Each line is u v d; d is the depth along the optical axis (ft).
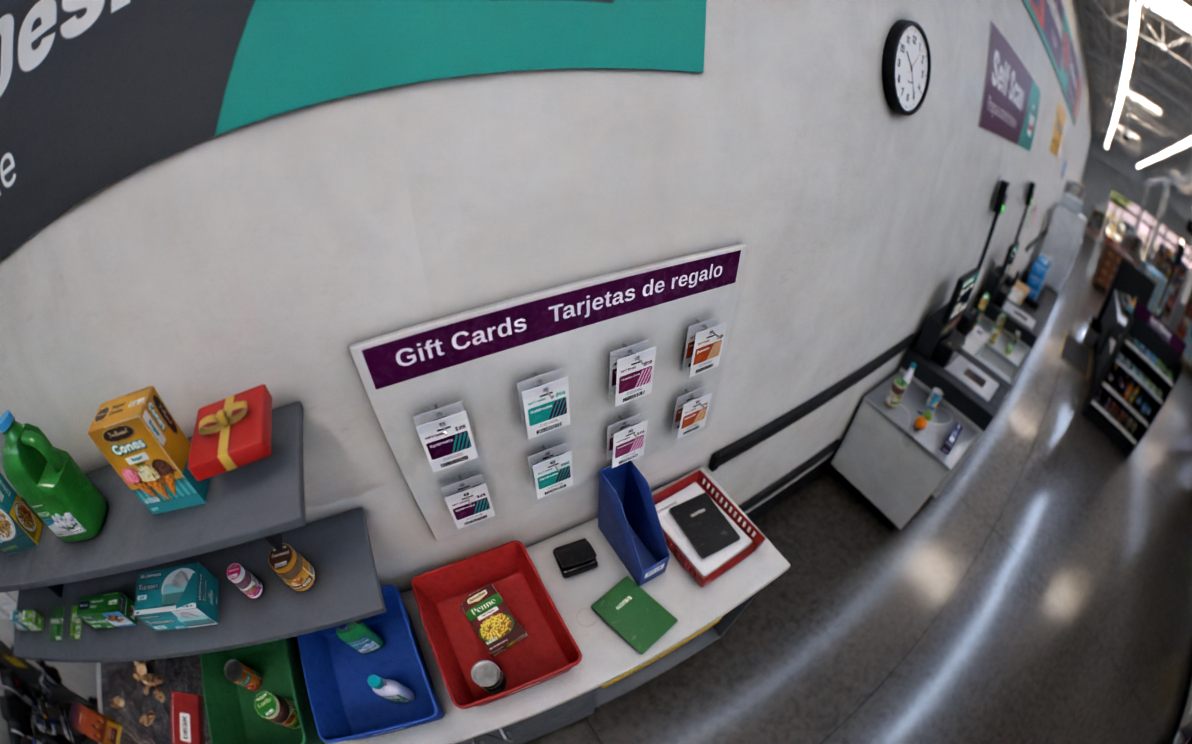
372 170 1.877
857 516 7.494
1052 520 6.183
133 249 1.342
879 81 3.161
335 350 2.266
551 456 3.442
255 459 1.601
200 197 1.461
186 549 1.375
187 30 0.991
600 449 3.855
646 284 3.061
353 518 2.844
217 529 1.503
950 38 3.337
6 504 0.741
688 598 3.794
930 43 3.215
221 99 1.279
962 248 6.783
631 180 2.619
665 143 2.579
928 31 3.098
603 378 3.370
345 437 2.591
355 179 1.857
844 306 4.940
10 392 0.959
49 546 0.991
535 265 2.633
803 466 7.344
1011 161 6.640
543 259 2.637
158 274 1.487
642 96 2.326
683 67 2.299
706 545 4.140
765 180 3.155
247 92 1.335
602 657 3.336
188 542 1.403
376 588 2.417
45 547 0.967
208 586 2.029
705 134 2.673
